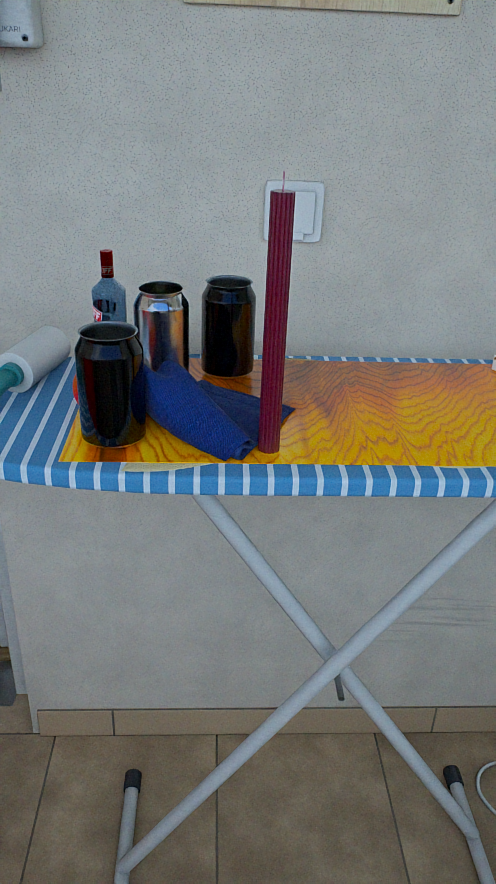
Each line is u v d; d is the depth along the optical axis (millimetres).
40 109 918
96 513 1216
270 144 949
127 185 966
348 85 920
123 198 974
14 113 919
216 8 873
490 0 882
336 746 1465
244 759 1072
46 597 1298
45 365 849
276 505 1224
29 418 781
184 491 692
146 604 1316
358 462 719
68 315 1049
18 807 1321
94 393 684
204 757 1430
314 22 885
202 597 1313
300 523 1244
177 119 930
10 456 707
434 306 1066
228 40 890
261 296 1048
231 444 694
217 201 981
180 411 712
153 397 720
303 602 1329
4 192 964
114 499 1204
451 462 726
